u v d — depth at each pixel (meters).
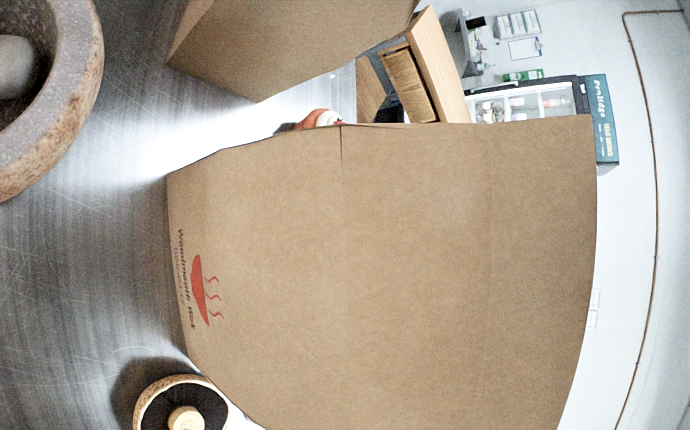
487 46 2.310
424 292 0.126
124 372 0.200
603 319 1.675
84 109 0.123
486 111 2.045
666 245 1.343
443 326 0.126
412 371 0.129
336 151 0.124
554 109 1.907
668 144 1.305
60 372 0.153
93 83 0.122
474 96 1.945
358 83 1.532
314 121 0.333
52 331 0.154
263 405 0.164
